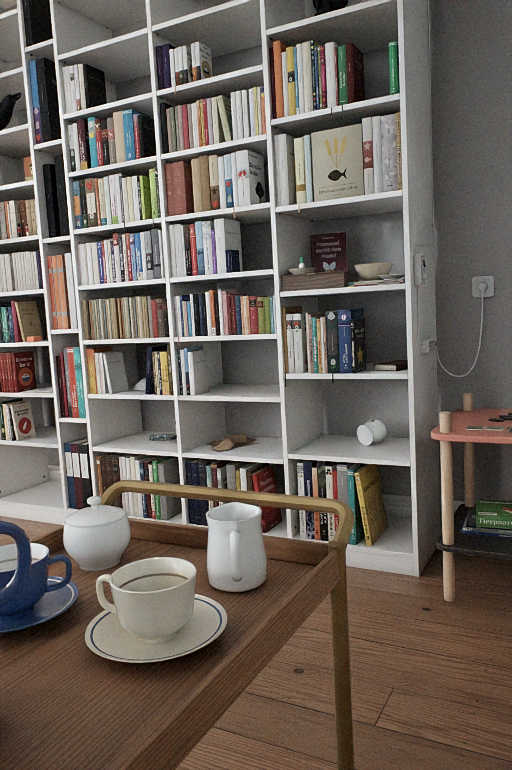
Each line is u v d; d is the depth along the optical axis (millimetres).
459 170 2532
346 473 2477
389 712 1609
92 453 3053
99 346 3092
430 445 2538
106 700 562
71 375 3073
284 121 2396
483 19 2424
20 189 3119
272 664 1854
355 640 1960
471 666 1788
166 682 584
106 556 839
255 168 2557
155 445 2997
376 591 2281
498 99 2435
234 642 647
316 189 2390
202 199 2617
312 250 2649
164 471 2898
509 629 1973
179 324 2745
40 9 2959
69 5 2880
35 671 614
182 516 2965
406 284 2263
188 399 2758
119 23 3086
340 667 815
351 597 2245
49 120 2941
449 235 2581
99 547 830
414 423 2314
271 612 642
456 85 2497
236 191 2541
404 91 2182
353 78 2273
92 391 3021
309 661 1859
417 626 2022
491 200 2492
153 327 2813
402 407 2761
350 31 2394
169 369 2806
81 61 2877
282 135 2420
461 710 1601
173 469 2958
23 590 694
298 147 2397
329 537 2548
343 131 2315
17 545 557
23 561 555
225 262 2609
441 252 2604
